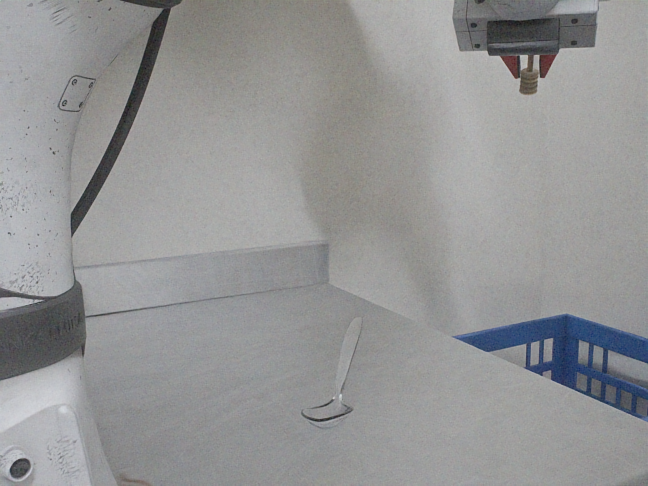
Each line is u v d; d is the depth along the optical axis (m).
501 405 0.587
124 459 0.505
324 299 0.924
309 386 0.634
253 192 0.959
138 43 0.859
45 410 0.381
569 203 1.165
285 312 0.867
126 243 0.889
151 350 0.736
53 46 0.351
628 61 1.038
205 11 0.890
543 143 1.189
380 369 0.672
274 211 0.978
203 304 0.909
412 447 0.517
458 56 1.081
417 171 1.079
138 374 0.669
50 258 0.392
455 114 1.095
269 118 0.953
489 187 1.149
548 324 1.115
